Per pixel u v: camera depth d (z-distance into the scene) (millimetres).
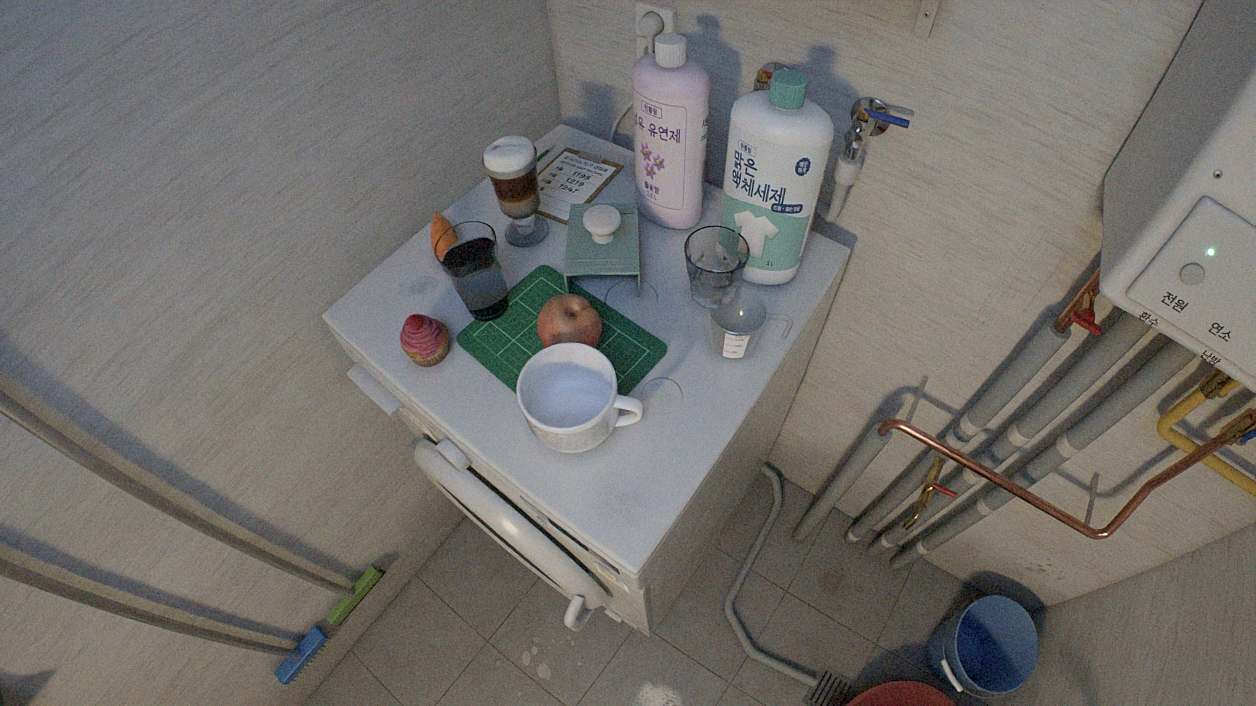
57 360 454
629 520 579
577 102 1046
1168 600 780
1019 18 498
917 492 1259
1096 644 930
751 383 680
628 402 587
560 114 1098
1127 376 692
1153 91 446
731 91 822
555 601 1420
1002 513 1104
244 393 740
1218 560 696
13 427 418
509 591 1432
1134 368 675
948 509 1226
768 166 609
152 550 662
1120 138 505
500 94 930
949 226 748
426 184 890
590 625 1382
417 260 809
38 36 312
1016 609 1161
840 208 779
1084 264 639
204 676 839
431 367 695
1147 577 886
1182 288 362
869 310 966
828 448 1371
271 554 877
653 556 582
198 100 500
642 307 751
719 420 650
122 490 588
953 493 923
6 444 413
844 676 1282
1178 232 340
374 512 1167
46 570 491
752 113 581
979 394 926
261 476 831
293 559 980
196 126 513
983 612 1253
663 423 649
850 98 710
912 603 1389
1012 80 552
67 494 506
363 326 735
